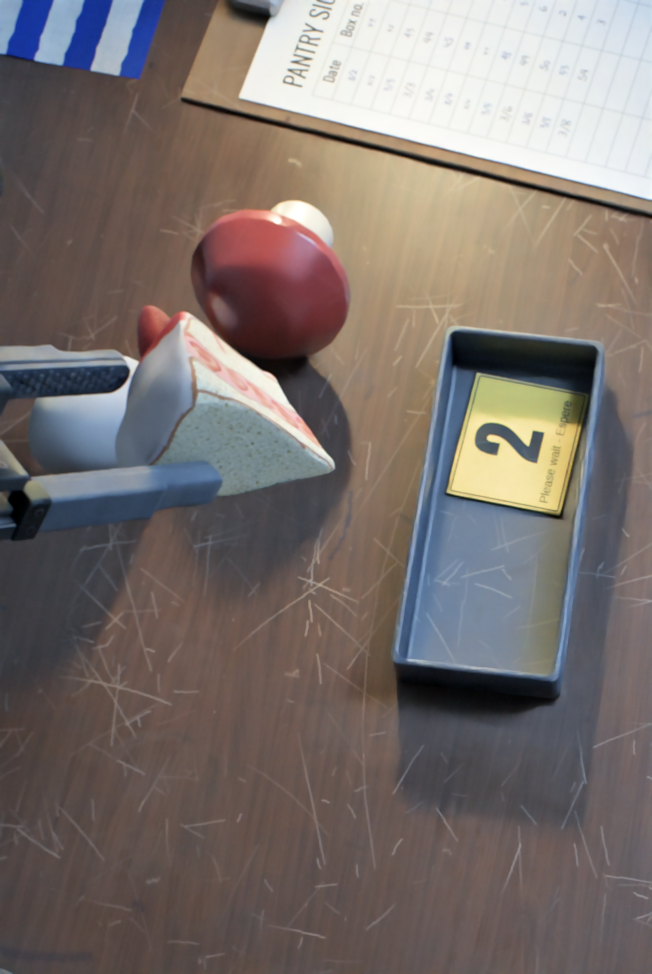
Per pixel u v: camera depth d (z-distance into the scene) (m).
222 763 1.066
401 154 1.165
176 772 1.065
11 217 1.158
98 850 1.054
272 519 1.104
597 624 1.085
